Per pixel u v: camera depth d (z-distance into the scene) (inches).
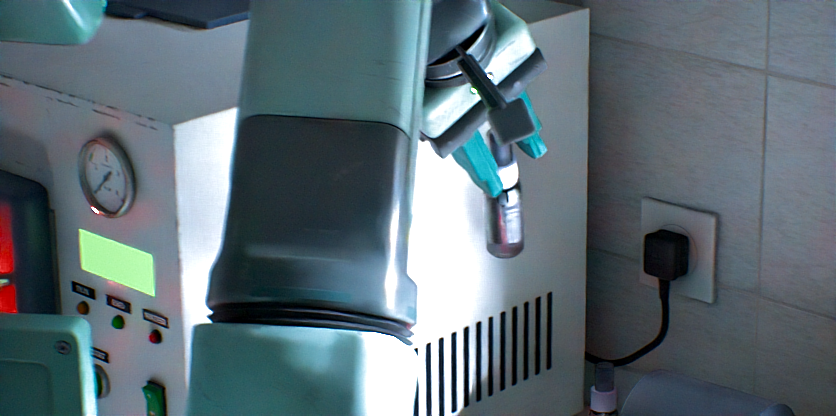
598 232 80.83
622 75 78.21
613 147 79.33
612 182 79.77
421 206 71.82
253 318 35.34
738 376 77.82
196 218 64.51
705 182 76.76
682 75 76.31
